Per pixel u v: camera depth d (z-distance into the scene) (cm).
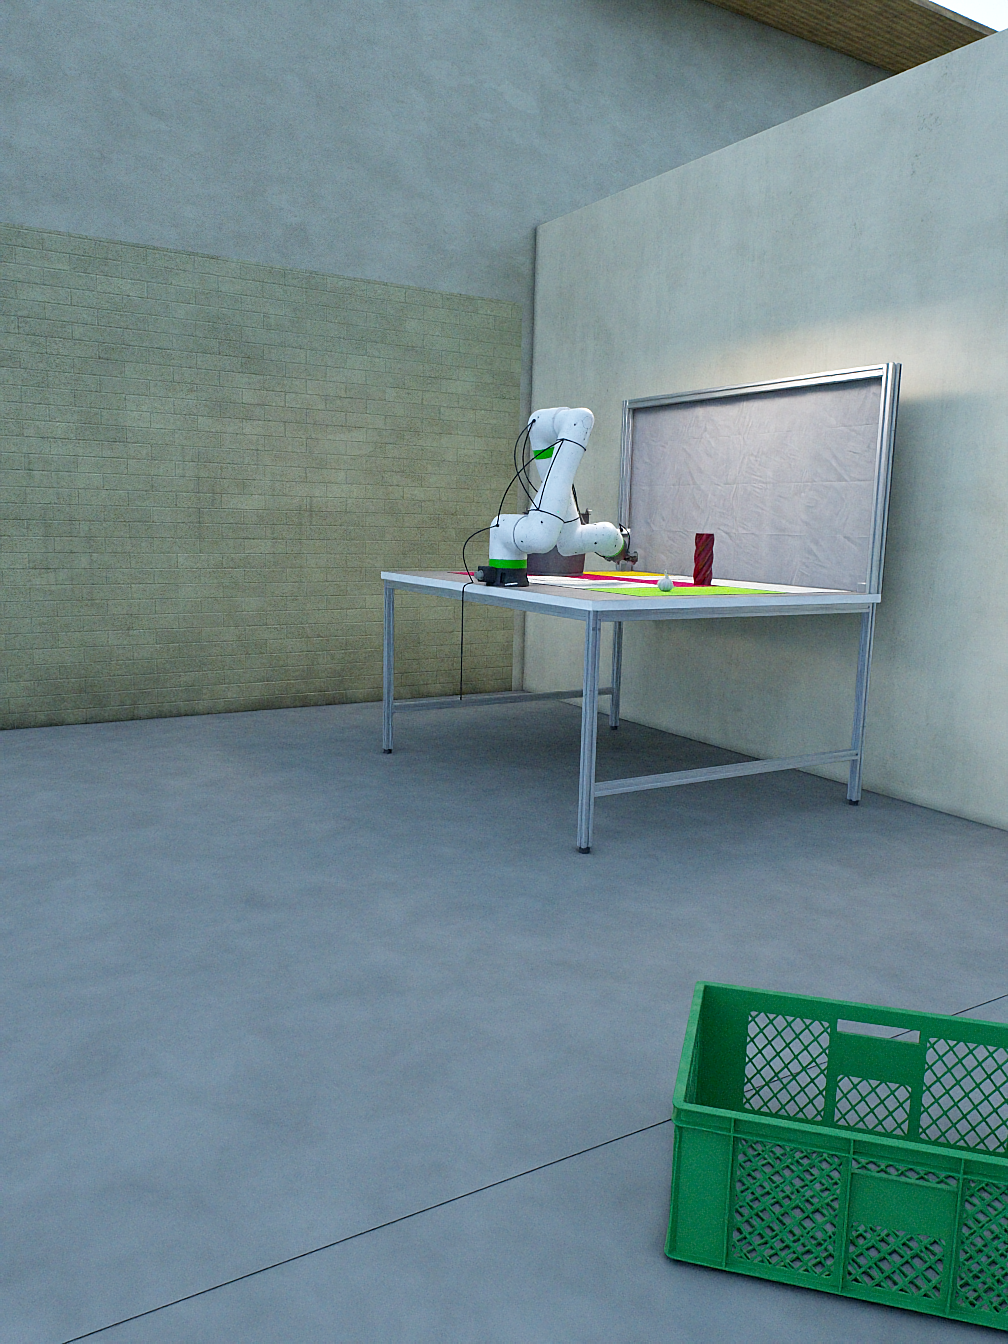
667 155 620.3
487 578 355.0
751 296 442.1
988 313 348.9
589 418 344.5
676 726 500.6
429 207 545.1
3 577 463.5
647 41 601.3
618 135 600.1
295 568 534.8
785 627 436.0
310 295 518.4
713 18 623.6
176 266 483.1
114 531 485.5
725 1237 140.0
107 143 460.4
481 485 585.6
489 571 355.0
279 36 492.6
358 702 564.7
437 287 554.0
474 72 547.5
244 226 496.7
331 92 509.4
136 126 465.6
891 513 387.0
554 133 577.9
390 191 532.6
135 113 464.6
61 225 455.5
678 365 484.6
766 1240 147.5
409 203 538.9
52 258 455.5
